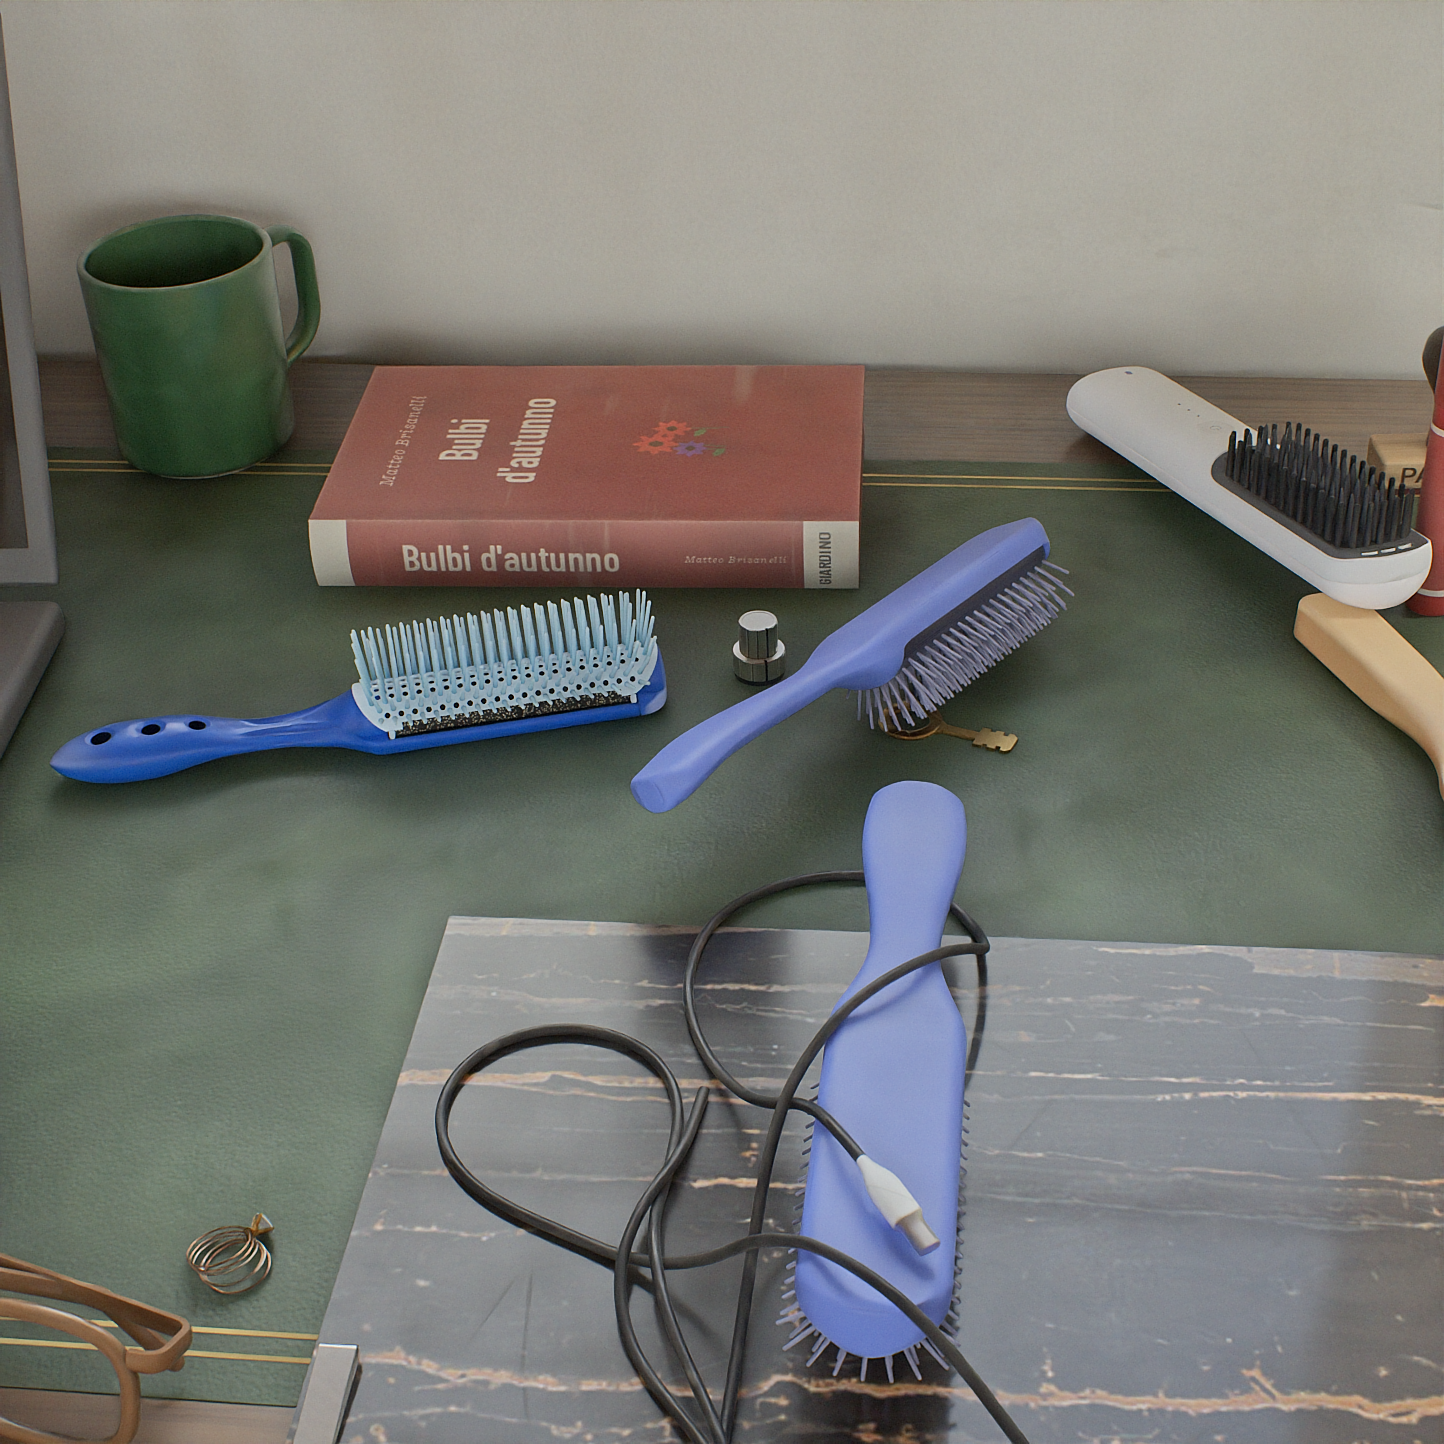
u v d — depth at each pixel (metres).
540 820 0.789
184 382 0.969
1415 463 0.943
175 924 0.749
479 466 0.939
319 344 1.110
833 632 0.882
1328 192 1.015
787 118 1.021
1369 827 0.769
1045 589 0.902
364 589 0.920
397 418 0.977
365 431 0.968
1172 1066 0.674
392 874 0.767
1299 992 0.698
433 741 0.821
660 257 1.066
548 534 0.901
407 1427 0.575
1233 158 1.010
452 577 0.915
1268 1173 0.637
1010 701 0.839
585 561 0.905
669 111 1.025
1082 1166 0.642
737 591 0.909
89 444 1.036
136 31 1.028
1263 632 0.871
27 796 0.811
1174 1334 0.591
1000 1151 0.648
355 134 1.046
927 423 1.023
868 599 0.901
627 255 1.067
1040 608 0.846
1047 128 1.011
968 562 0.830
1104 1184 0.636
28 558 0.882
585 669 0.831
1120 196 1.026
